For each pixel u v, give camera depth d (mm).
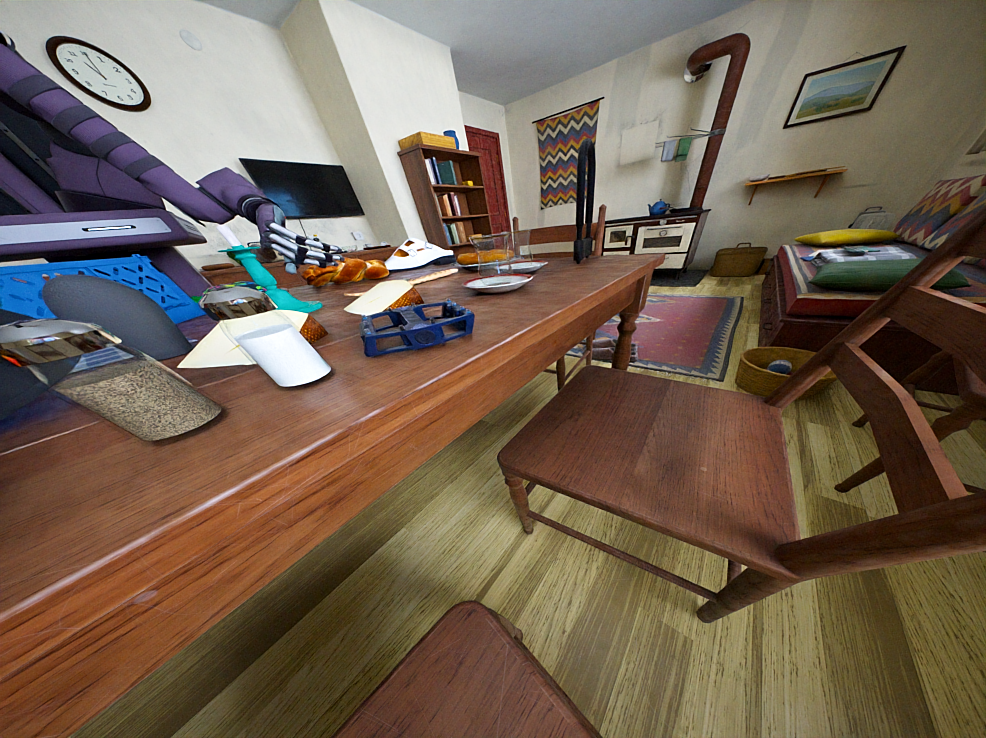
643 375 630
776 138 2421
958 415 495
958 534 169
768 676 455
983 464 745
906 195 2261
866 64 1987
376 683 495
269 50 1809
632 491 370
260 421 161
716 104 2472
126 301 253
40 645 89
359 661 523
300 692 495
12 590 87
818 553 245
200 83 1650
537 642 521
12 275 307
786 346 1168
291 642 560
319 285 722
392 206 2321
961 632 476
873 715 411
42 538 104
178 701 501
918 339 946
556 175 3516
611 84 2738
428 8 1785
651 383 597
